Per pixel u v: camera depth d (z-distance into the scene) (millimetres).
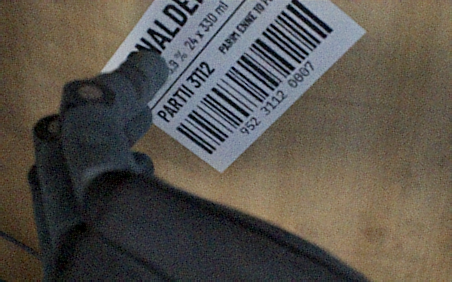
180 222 134
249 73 291
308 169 314
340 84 286
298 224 333
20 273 393
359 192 316
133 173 150
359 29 270
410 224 320
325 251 133
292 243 131
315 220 330
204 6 278
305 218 330
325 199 322
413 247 328
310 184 318
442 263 330
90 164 147
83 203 143
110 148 152
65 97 165
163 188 140
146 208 136
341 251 338
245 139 310
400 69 277
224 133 311
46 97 319
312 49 279
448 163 298
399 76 279
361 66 280
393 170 305
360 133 298
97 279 144
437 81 277
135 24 289
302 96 293
